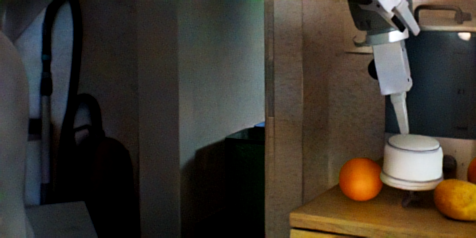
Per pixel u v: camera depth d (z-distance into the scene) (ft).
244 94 14.734
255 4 14.922
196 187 13.603
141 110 13.257
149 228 13.395
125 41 13.979
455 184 4.931
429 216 5.040
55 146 14.691
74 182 13.313
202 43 13.561
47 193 13.519
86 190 13.255
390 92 5.092
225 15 14.105
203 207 13.803
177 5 12.858
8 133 3.288
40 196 13.528
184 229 13.285
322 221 5.030
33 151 13.968
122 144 13.762
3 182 3.318
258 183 13.842
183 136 13.139
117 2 13.967
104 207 13.274
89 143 13.454
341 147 6.705
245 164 13.887
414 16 5.707
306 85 6.702
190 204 13.390
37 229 5.742
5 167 3.307
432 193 5.471
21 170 3.406
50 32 13.426
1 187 3.317
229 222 14.101
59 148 13.990
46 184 13.509
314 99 6.712
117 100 14.142
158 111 13.144
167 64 13.008
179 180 13.118
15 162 3.347
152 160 13.264
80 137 14.483
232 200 14.039
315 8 6.641
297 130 6.689
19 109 3.336
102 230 13.302
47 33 13.393
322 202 5.290
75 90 14.304
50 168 14.271
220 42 14.010
